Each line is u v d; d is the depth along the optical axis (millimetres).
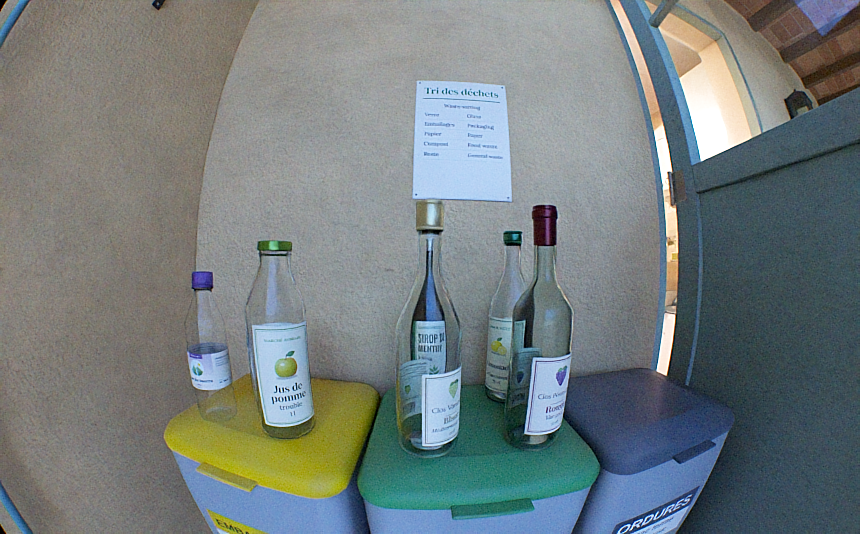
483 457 291
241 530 240
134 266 368
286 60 575
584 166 596
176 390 457
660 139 1606
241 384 432
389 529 242
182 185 499
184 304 526
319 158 581
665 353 1495
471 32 586
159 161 408
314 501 239
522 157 592
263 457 255
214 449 243
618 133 598
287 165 579
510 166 588
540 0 589
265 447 272
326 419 363
